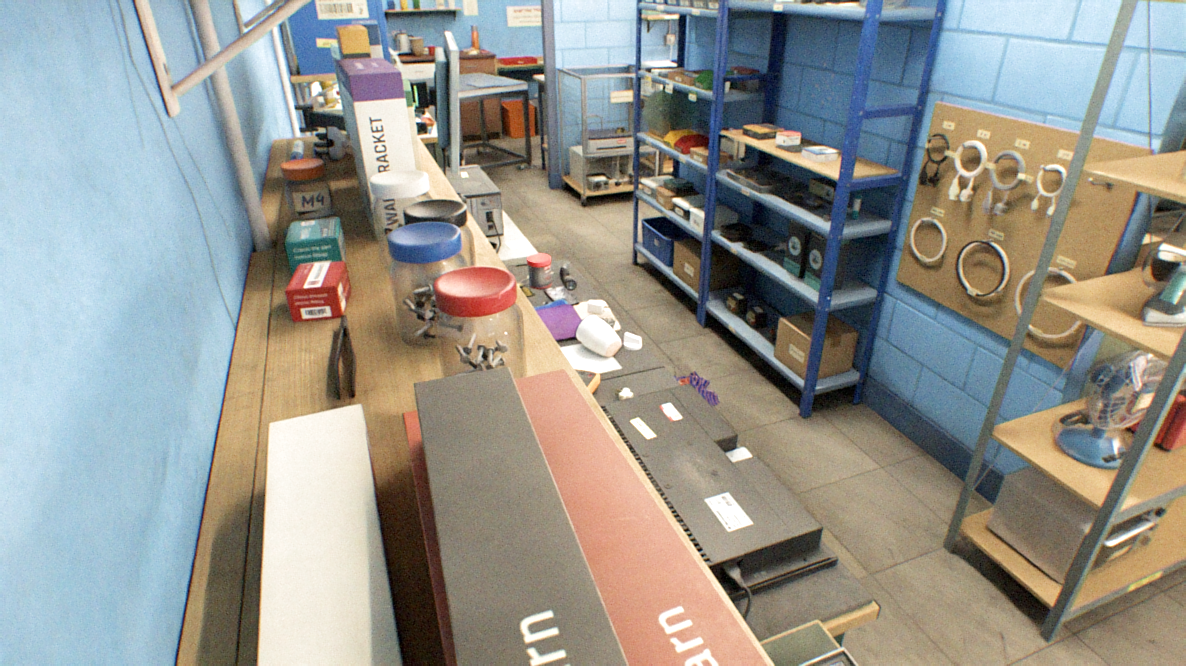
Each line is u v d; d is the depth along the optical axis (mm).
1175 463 1844
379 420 435
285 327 548
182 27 570
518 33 7582
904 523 2334
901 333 2686
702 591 271
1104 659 1867
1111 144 1803
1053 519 1912
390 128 670
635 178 4081
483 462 287
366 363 497
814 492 2475
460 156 3259
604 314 1994
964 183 2263
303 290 544
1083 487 1763
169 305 382
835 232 2468
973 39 2147
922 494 2462
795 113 3050
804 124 3006
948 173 2316
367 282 625
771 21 3086
